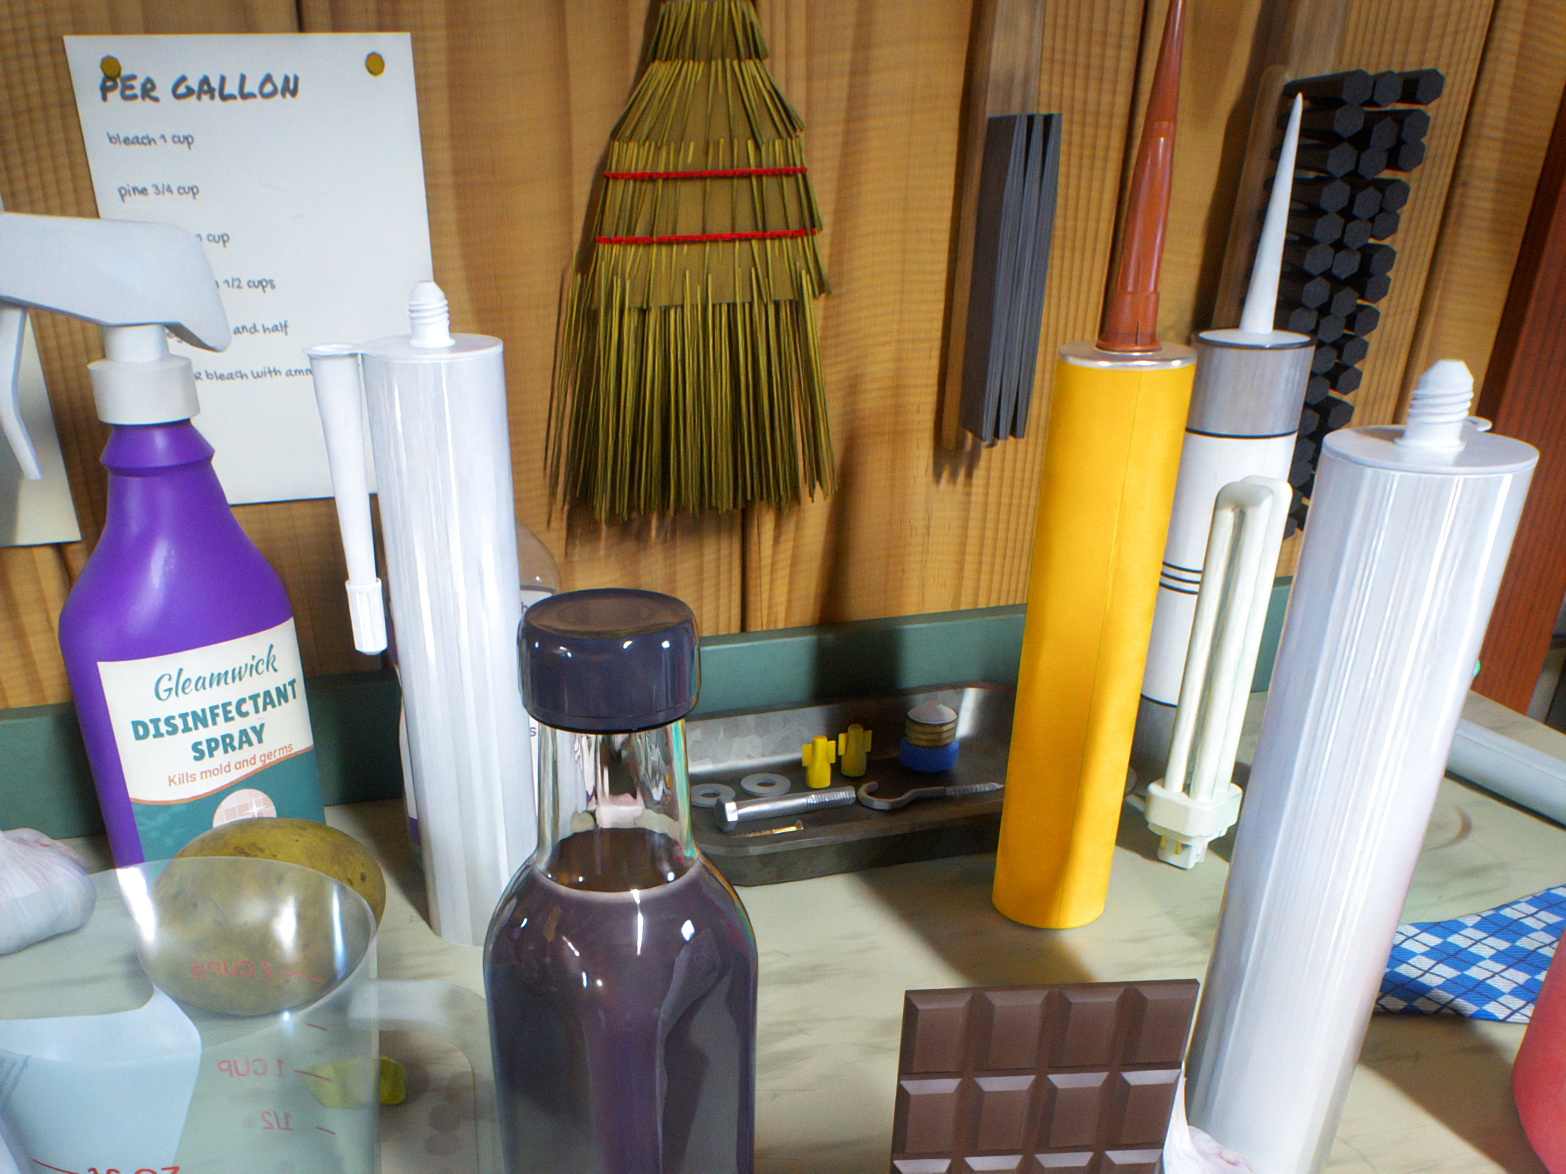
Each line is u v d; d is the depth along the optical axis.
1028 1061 0.358
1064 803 0.588
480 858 0.593
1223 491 0.579
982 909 0.638
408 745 0.584
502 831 0.590
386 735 0.721
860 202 0.669
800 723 0.757
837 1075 0.536
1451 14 0.696
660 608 0.294
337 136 0.599
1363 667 0.372
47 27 0.558
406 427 0.502
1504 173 0.745
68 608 0.558
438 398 0.496
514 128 0.617
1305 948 0.416
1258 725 0.808
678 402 0.658
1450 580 0.357
